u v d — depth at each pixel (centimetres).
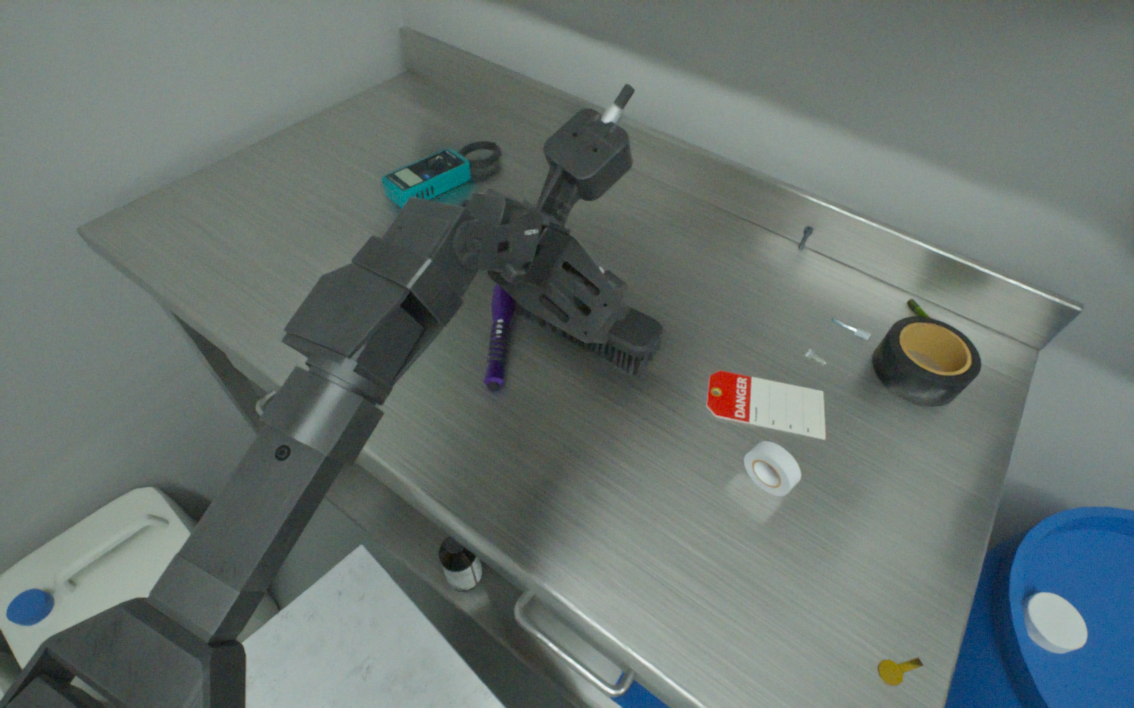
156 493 109.6
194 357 113.6
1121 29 57.7
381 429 65.0
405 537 124.5
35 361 90.8
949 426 69.4
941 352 74.3
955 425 69.6
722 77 84.4
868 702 50.7
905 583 57.3
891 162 78.2
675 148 91.2
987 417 70.5
